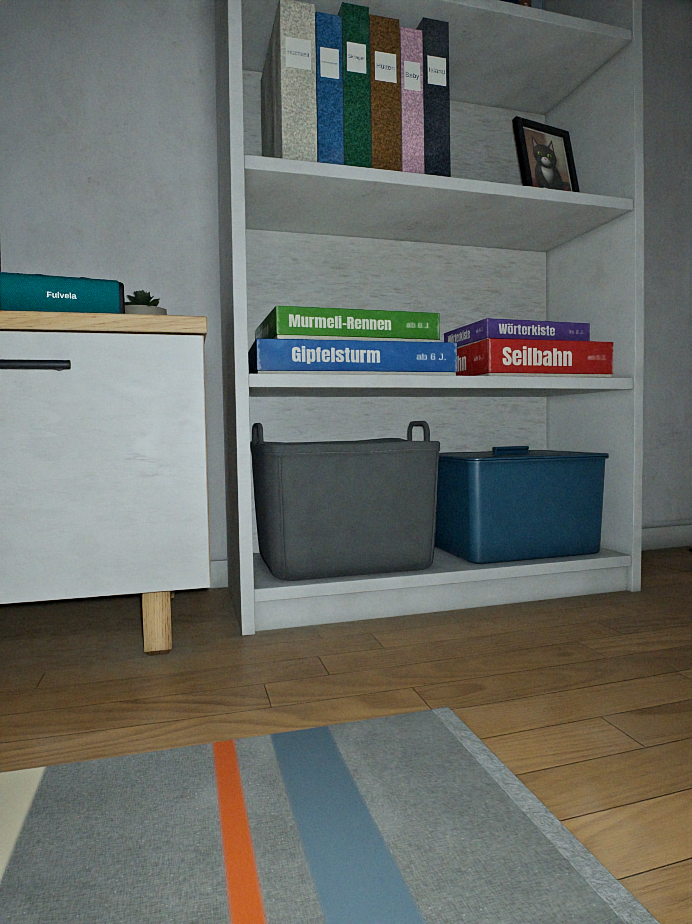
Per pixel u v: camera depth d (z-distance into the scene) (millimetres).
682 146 1526
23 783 543
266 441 1240
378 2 1000
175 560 821
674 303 1542
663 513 1564
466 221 1179
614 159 1165
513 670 799
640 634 925
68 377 772
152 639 864
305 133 968
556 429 1383
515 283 1381
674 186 1525
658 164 1508
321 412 1269
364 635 947
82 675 802
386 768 564
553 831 468
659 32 1491
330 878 423
